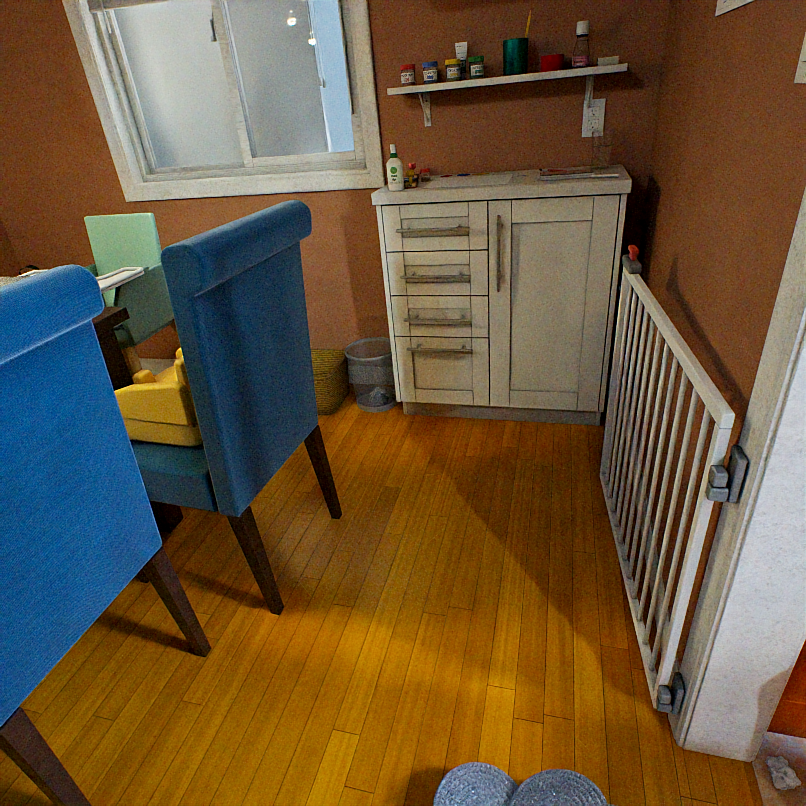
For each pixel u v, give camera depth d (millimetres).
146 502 1169
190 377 1124
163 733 1221
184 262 985
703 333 1109
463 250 1856
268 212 1200
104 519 1045
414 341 2069
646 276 1847
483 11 1799
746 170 902
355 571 1591
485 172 2021
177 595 1286
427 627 1402
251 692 1288
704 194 1158
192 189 2358
